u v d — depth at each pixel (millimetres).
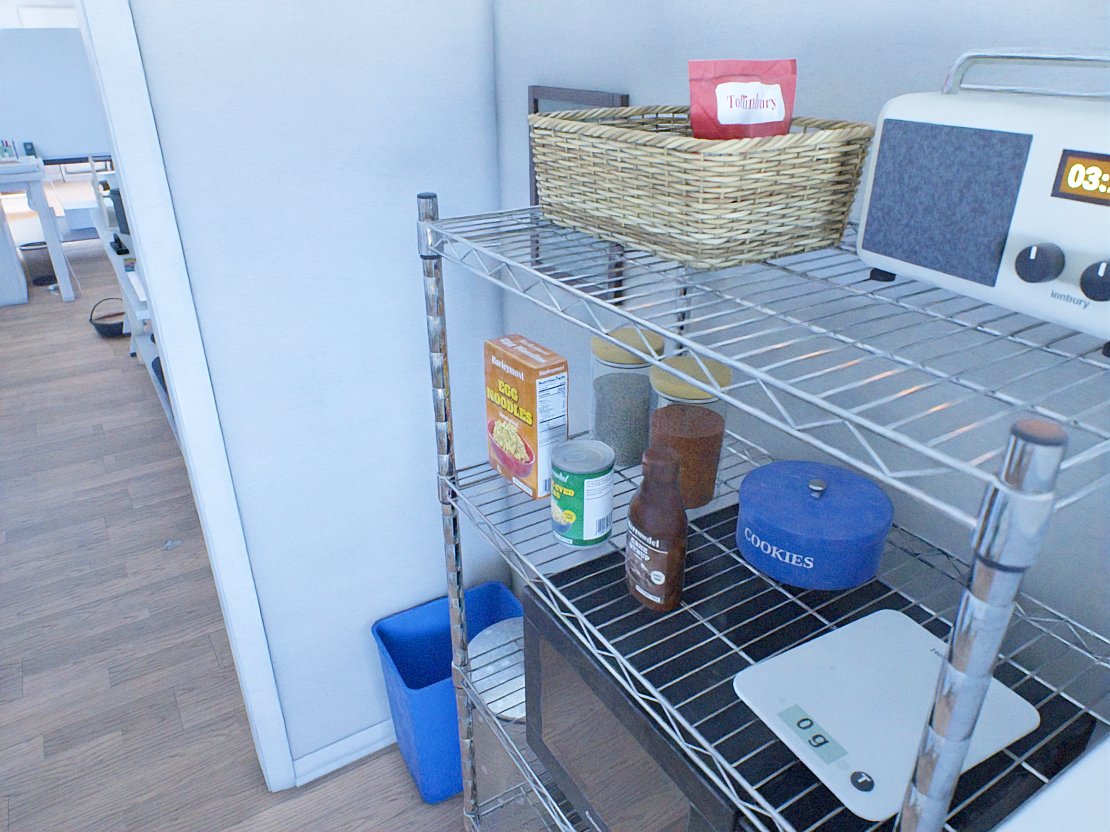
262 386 1620
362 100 1511
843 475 942
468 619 2140
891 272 697
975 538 404
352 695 2064
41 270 6276
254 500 1706
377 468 1841
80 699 2323
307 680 1967
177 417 1601
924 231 627
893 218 652
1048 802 284
